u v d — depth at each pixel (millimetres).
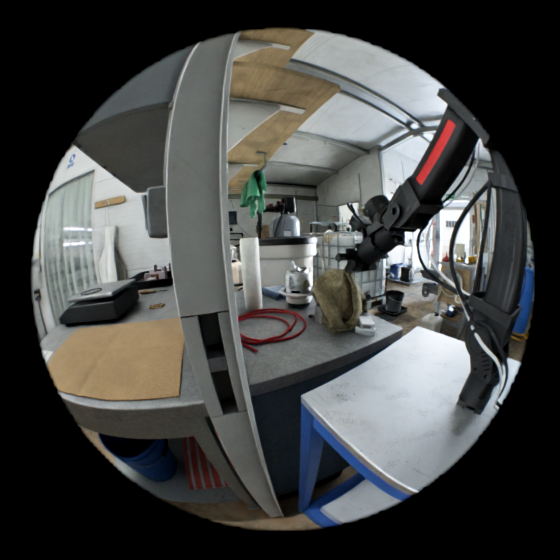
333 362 381
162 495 292
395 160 4137
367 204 394
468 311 167
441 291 1721
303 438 262
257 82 263
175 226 152
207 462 563
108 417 197
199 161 148
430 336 351
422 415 171
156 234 203
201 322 205
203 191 155
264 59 370
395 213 320
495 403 101
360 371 286
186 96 123
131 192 1481
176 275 160
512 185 75
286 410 371
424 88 1366
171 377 314
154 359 366
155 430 294
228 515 374
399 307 2531
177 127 131
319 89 289
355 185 5013
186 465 522
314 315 613
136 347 404
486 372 122
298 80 261
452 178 198
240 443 223
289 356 400
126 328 504
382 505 265
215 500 370
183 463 529
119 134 228
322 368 372
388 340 447
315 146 4137
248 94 302
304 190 6764
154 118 230
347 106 2614
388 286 3977
